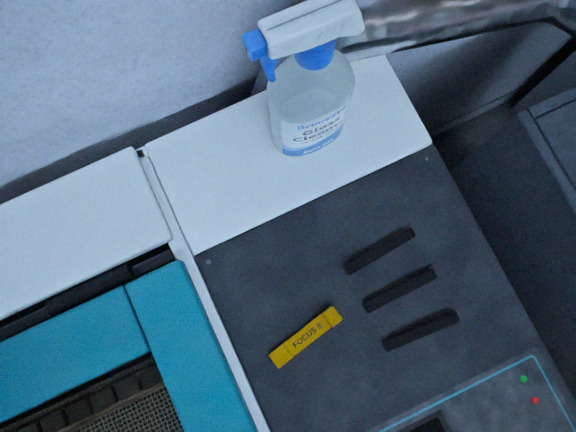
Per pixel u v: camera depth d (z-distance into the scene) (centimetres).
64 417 60.6
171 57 57.0
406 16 51.2
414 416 55.8
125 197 59.0
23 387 54.7
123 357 55.0
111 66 53.6
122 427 75.1
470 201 85.2
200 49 58.2
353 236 59.4
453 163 163.8
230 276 58.8
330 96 46.7
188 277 56.8
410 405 56.0
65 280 57.4
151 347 55.2
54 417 60.4
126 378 61.1
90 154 70.2
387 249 57.8
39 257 57.9
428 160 60.7
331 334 57.5
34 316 58.5
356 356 57.0
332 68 44.2
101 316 55.8
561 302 71.6
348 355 57.0
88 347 55.3
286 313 57.9
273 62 39.7
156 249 83.7
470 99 143.0
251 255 59.2
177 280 56.4
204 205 60.3
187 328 55.5
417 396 56.1
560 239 64.9
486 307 57.7
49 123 58.4
